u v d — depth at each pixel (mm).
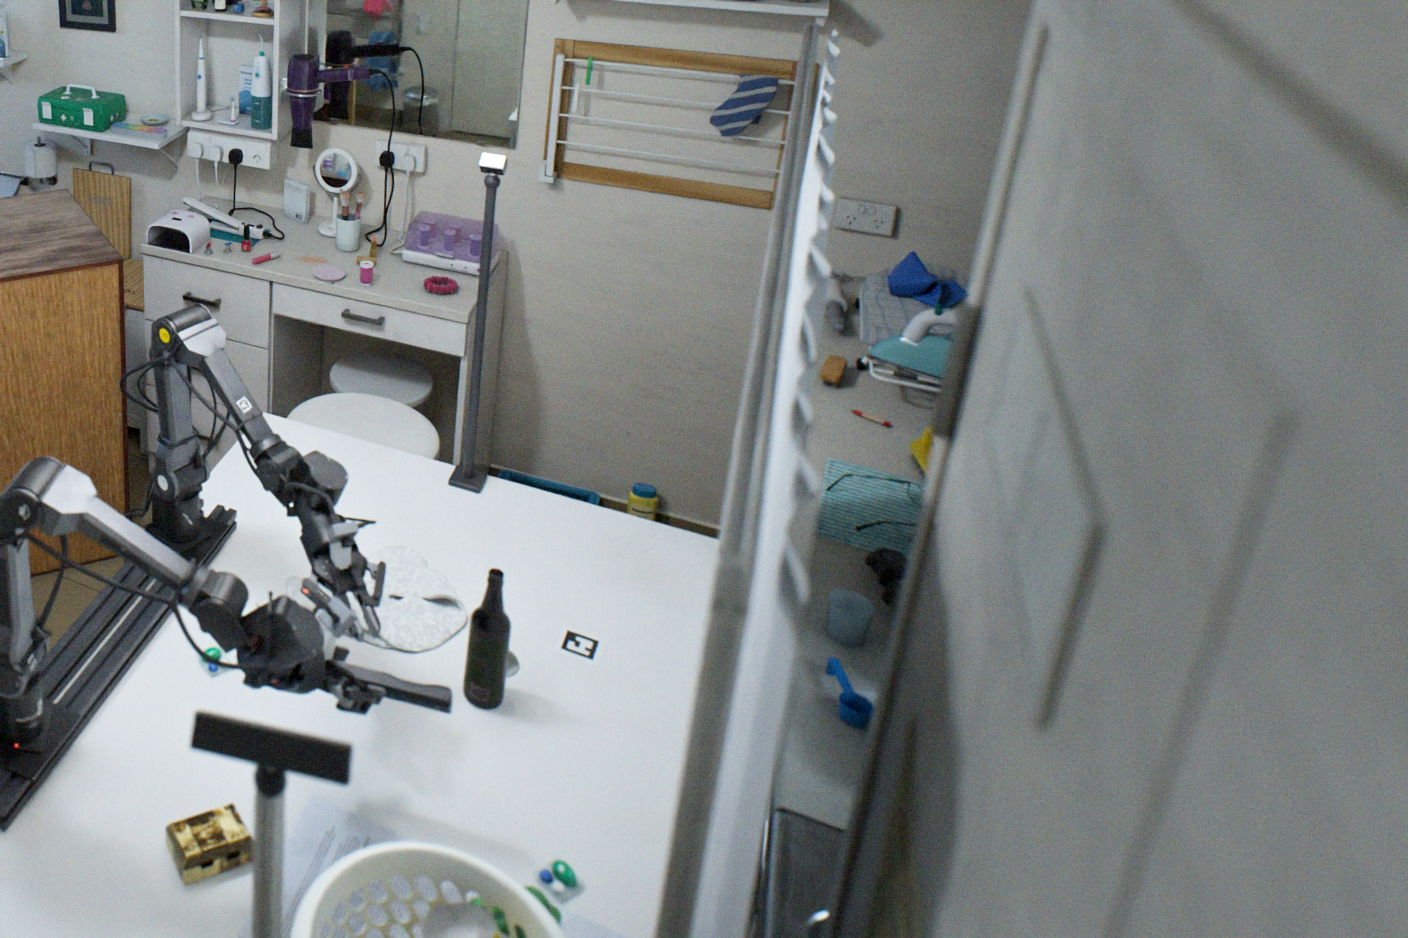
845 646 1742
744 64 2876
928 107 2713
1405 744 222
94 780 1648
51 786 1640
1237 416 321
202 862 1490
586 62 3020
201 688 1800
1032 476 508
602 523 2140
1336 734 247
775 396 807
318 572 1675
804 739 1586
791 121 1353
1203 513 333
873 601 1828
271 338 3350
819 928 1359
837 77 2791
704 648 667
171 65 3739
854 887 817
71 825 1580
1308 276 283
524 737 1693
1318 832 247
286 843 1544
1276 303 298
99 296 3088
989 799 508
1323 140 291
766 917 1361
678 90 2982
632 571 2017
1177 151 390
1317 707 256
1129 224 444
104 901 1476
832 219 2884
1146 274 415
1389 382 240
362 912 1240
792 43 2819
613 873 1489
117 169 3967
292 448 1821
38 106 3775
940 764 613
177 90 3517
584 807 1581
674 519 3302
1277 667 276
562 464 3440
